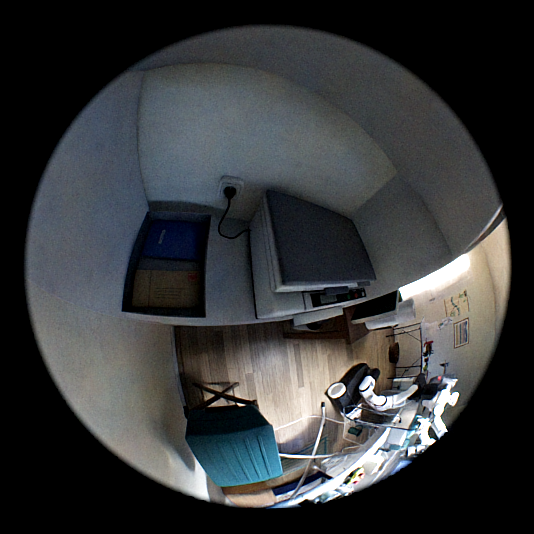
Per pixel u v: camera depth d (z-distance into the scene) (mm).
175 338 854
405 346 1655
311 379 1093
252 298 444
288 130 256
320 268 327
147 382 291
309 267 314
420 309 1552
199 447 162
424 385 345
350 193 477
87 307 104
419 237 287
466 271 605
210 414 364
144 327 417
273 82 122
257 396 868
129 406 116
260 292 386
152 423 157
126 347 246
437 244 221
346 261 388
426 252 264
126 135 105
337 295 404
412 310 407
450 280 940
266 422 332
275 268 310
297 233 346
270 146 302
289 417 827
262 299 371
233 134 253
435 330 1039
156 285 324
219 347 965
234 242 504
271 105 185
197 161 305
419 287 1573
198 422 283
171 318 322
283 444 620
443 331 928
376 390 1263
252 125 236
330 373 1186
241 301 427
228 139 265
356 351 1438
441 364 668
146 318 287
